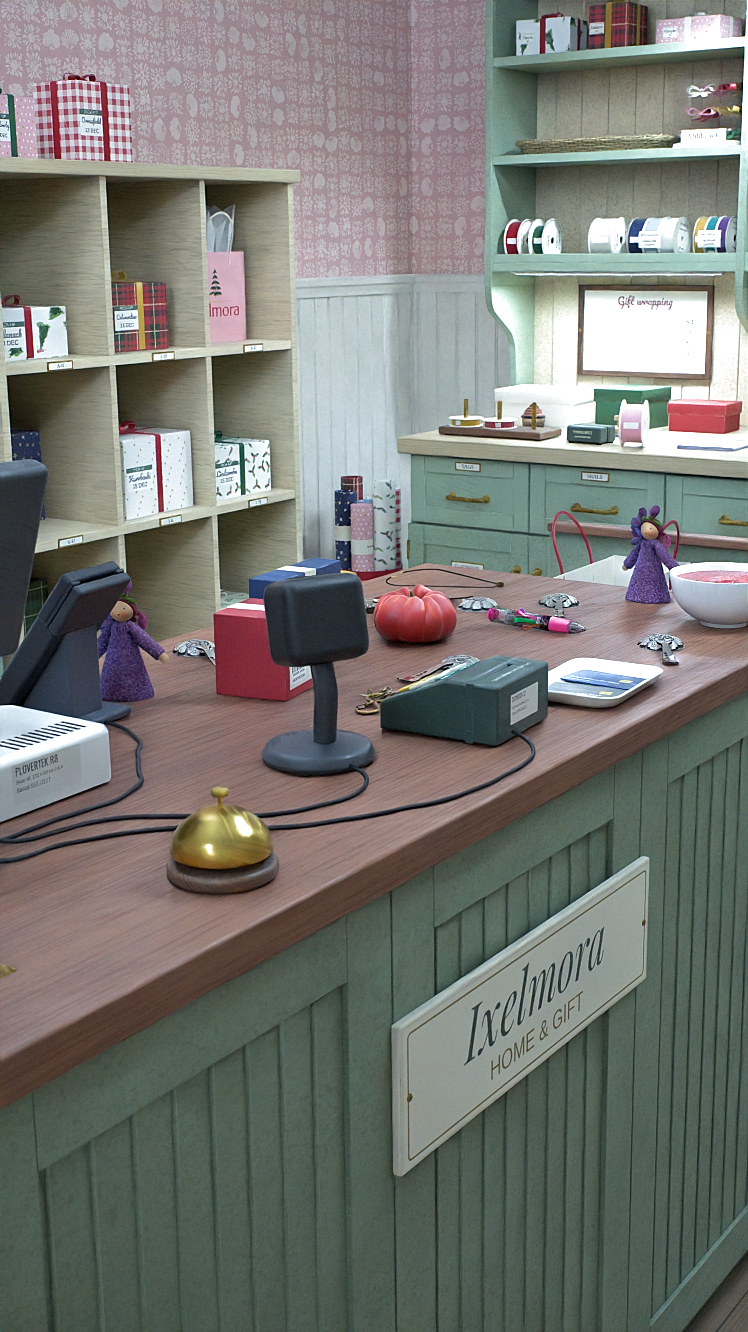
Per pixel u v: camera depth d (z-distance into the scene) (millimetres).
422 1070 1417
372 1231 1404
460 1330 1570
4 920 1200
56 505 3559
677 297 4357
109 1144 1118
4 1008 1062
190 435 3697
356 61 4476
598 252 4244
